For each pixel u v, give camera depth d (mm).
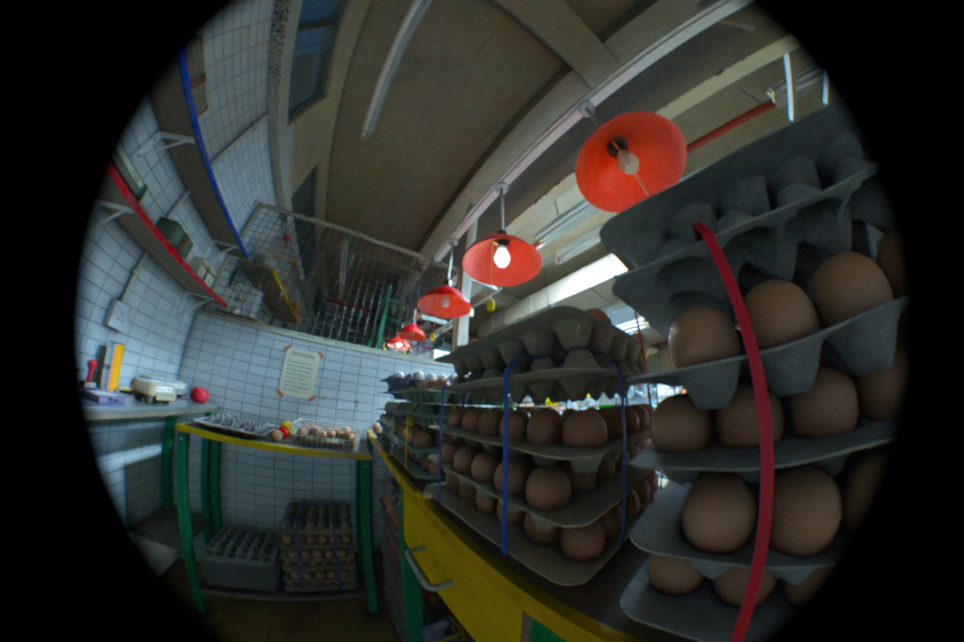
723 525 55
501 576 136
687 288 137
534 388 265
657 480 242
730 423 85
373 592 500
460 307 1333
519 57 1030
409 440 445
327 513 666
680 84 457
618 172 520
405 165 1991
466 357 361
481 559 162
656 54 332
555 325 220
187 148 210
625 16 567
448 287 1164
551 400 420
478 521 208
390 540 477
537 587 119
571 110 616
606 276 2848
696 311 102
